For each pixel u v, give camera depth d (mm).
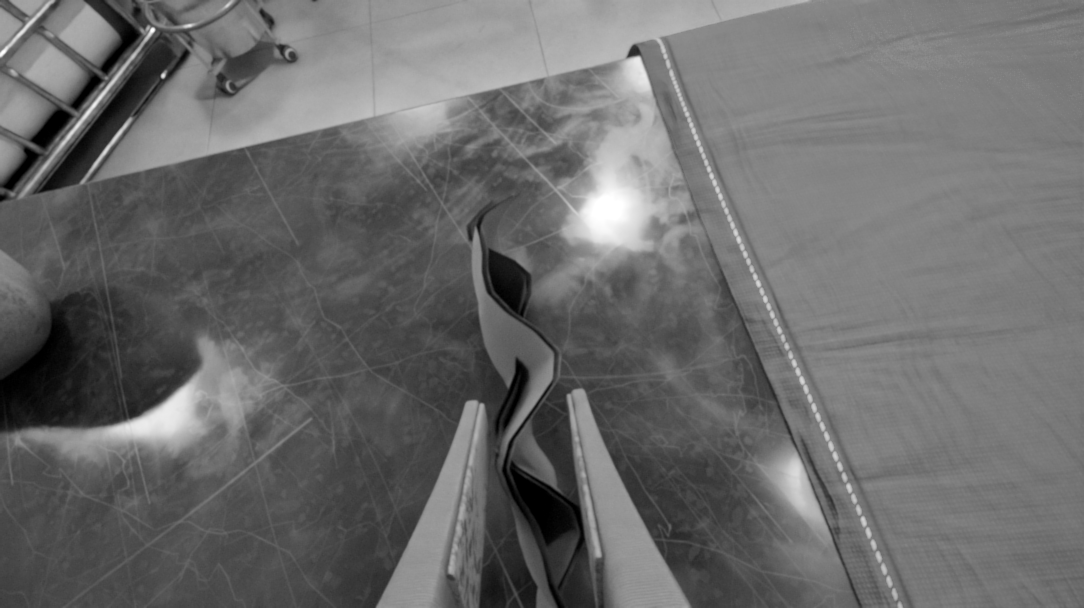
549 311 158
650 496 133
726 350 146
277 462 149
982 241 147
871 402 134
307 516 142
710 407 140
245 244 184
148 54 1571
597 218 169
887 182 159
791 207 160
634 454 137
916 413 131
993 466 124
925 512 122
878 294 145
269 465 149
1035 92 165
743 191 165
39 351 177
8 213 207
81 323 179
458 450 80
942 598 115
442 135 193
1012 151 158
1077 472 121
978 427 128
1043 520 118
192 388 163
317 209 186
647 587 51
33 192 1247
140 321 176
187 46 1282
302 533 140
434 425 148
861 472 128
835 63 180
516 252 168
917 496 124
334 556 137
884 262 149
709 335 148
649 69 191
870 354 139
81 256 192
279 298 173
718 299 152
